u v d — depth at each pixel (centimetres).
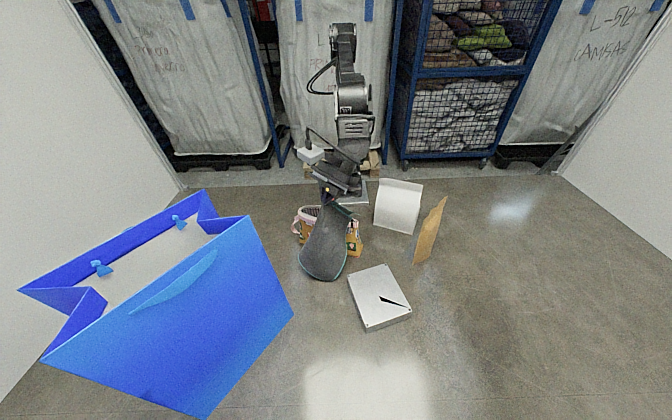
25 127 53.1
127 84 234.1
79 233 63.0
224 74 204.4
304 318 58.5
